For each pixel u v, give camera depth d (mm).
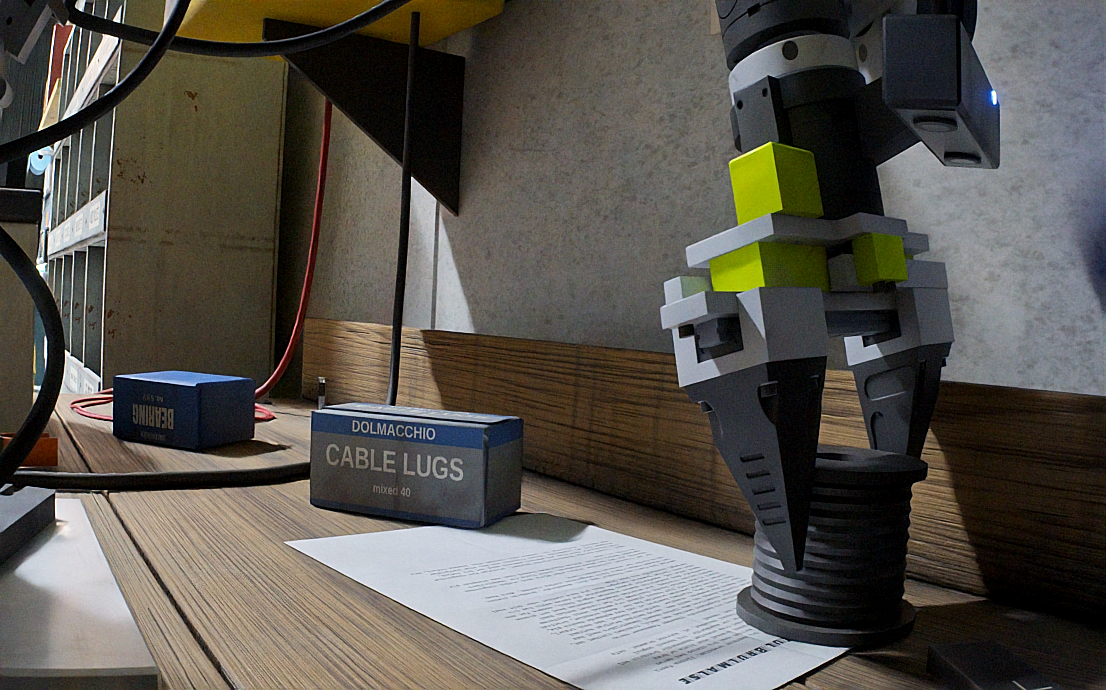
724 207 638
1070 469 364
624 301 726
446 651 323
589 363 663
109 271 1124
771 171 320
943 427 426
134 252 1144
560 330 795
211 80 1195
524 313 841
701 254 342
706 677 307
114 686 236
